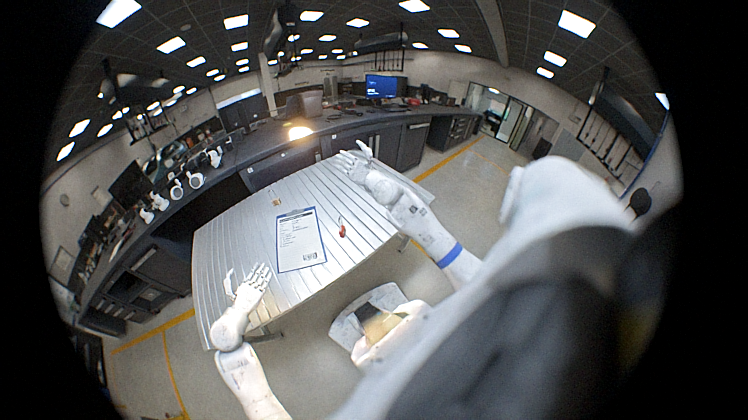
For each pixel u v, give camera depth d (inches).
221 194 45.61
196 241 20.71
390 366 2.61
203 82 132.03
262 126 51.36
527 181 3.05
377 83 54.30
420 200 13.09
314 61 330.08
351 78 405.80
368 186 16.32
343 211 28.60
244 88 257.43
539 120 167.70
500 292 2.13
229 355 4.63
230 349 5.01
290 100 44.08
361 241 24.15
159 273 15.77
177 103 129.65
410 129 65.38
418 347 2.80
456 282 10.39
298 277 19.36
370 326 15.18
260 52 136.38
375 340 10.46
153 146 76.37
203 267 17.09
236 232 24.46
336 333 24.06
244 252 21.15
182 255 24.05
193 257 17.84
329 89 493.59
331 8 60.30
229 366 3.74
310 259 21.47
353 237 24.67
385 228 25.94
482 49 90.68
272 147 32.11
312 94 42.90
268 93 210.21
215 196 43.71
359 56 319.35
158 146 118.69
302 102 43.74
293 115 53.92
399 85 283.17
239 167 28.31
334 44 190.20
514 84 105.29
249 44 90.14
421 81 249.14
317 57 294.46
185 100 145.23
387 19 85.36
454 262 10.67
